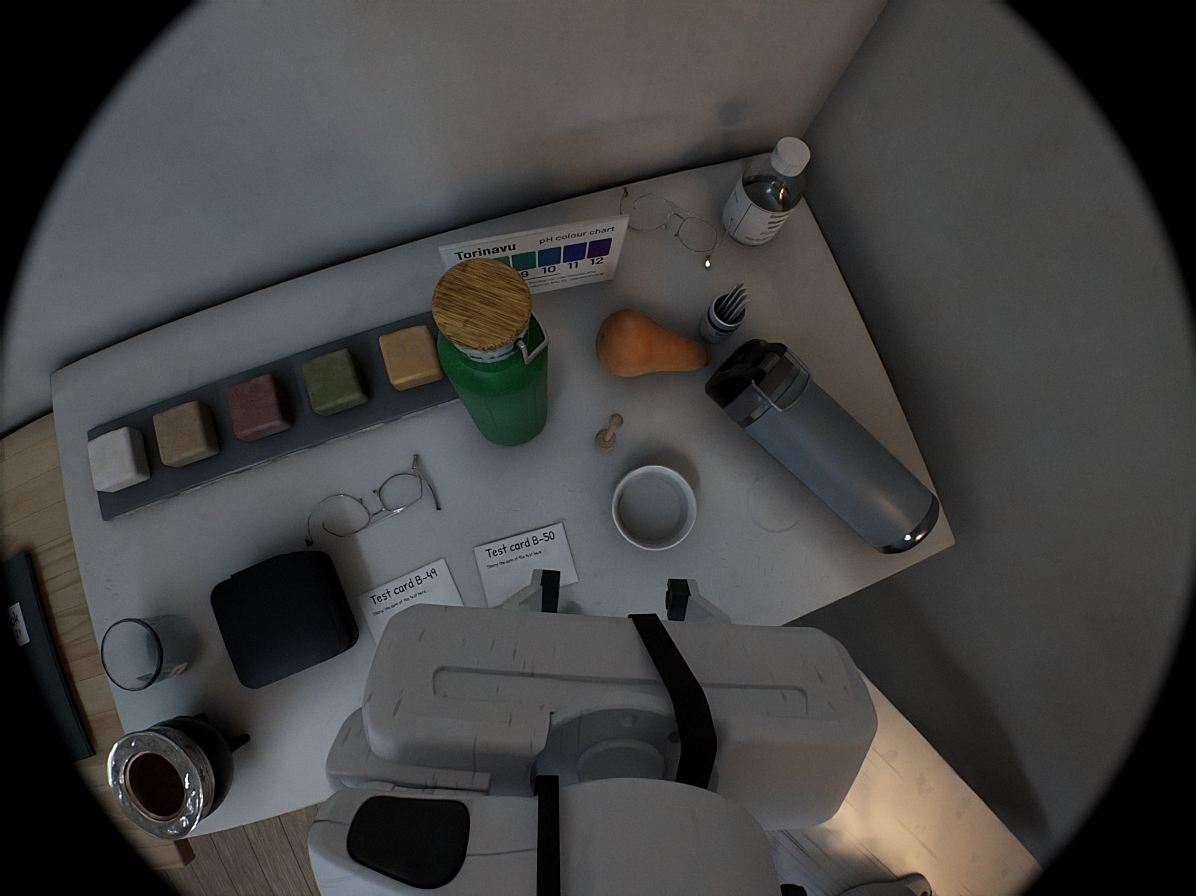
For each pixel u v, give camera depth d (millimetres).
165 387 510
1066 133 341
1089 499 433
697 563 537
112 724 516
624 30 403
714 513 547
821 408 487
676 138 568
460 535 518
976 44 379
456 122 441
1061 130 344
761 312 591
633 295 578
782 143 482
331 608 452
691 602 268
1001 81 374
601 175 590
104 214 367
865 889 453
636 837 119
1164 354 328
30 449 553
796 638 230
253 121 358
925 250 528
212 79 309
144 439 490
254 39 297
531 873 113
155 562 481
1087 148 329
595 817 124
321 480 512
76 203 340
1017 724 593
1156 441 355
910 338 593
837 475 491
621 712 173
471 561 515
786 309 595
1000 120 393
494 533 521
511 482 531
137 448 473
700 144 593
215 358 520
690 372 570
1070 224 371
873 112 520
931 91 445
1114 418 388
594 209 591
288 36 306
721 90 512
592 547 529
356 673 486
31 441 555
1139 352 350
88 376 502
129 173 345
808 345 590
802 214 619
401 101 398
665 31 417
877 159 542
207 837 1153
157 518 488
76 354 511
